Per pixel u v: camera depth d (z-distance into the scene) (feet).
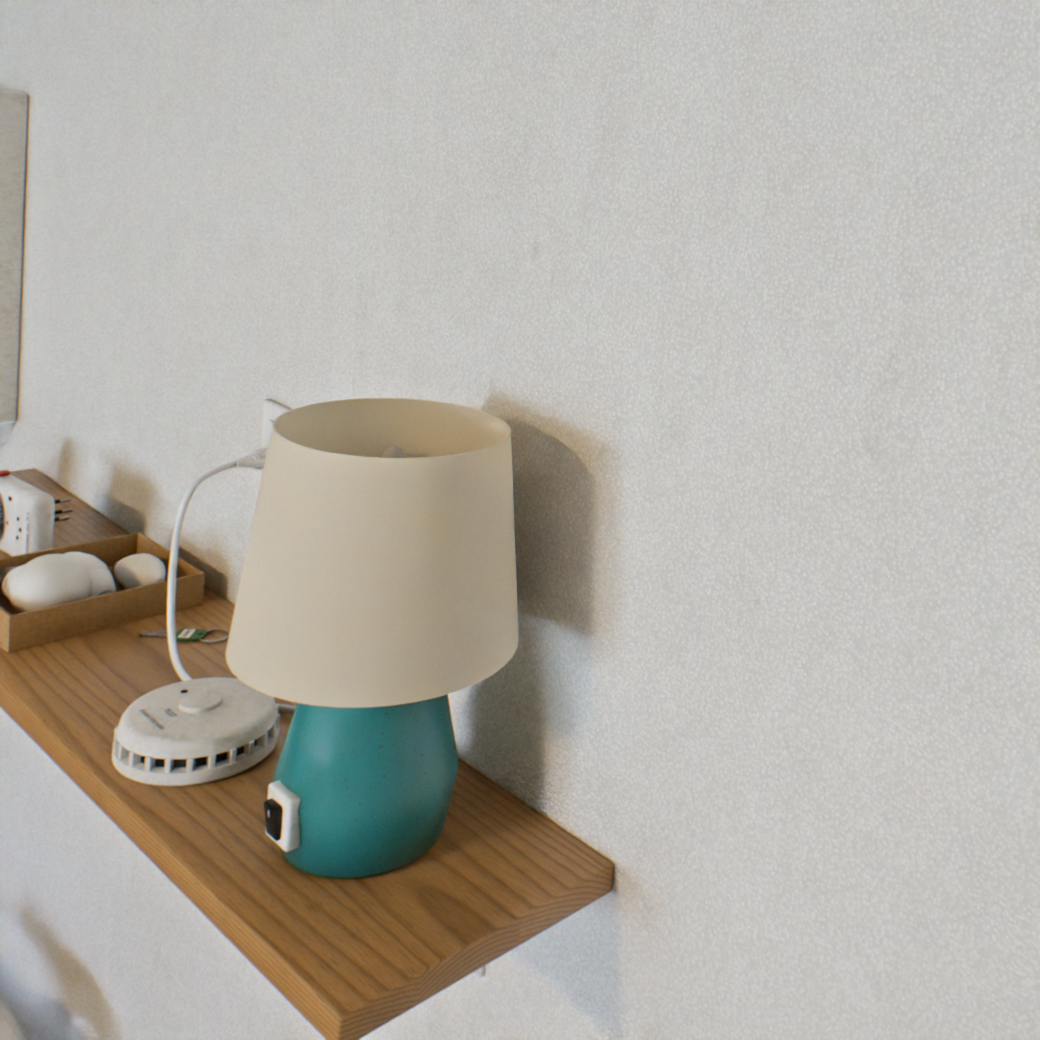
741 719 2.411
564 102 2.671
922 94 2.105
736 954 2.440
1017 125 1.994
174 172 3.793
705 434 2.445
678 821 2.528
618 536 2.611
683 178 2.459
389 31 3.066
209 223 3.667
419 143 3.003
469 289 2.900
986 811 2.073
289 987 2.214
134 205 3.970
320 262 3.297
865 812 2.231
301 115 3.331
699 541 2.465
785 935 2.359
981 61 2.032
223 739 2.745
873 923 2.228
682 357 2.477
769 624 2.358
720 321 2.410
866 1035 2.246
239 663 2.333
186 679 3.125
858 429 2.212
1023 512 2.011
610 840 2.658
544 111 2.713
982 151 2.036
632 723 2.603
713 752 2.460
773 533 2.344
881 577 2.191
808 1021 2.330
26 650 3.206
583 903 2.583
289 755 2.469
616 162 2.577
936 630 2.123
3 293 4.512
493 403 2.858
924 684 2.142
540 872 2.580
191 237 3.739
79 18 4.180
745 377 2.375
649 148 2.515
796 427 2.300
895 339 2.156
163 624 3.451
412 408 2.725
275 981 2.245
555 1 2.679
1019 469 2.013
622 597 2.610
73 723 2.899
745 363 2.374
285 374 3.427
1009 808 2.046
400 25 3.036
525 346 2.780
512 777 2.861
